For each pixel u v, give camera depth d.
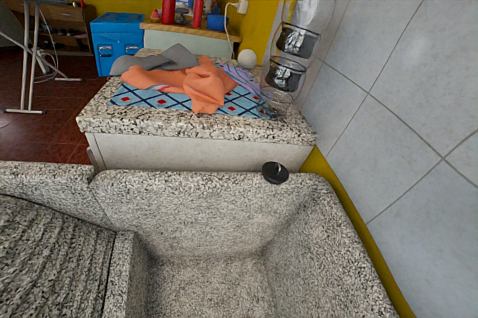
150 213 0.292
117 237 0.310
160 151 0.336
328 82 0.354
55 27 2.363
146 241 0.373
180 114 0.322
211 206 0.307
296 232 0.376
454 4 0.148
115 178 0.230
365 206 0.262
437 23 0.159
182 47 0.507
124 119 0.278
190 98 0.371
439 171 0.163
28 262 0.186
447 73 0.154
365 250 0.235
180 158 0.358
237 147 0.365
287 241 0.408
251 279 0.486
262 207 0.342
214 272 0.479
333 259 0.267
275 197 0.324
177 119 0.309
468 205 0.136
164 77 0.406
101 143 0.296
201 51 1.085
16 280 0.174
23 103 1.303
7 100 1.383
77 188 0.220
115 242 0.302
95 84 1.944
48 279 0.191
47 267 0.197
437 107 0.165
